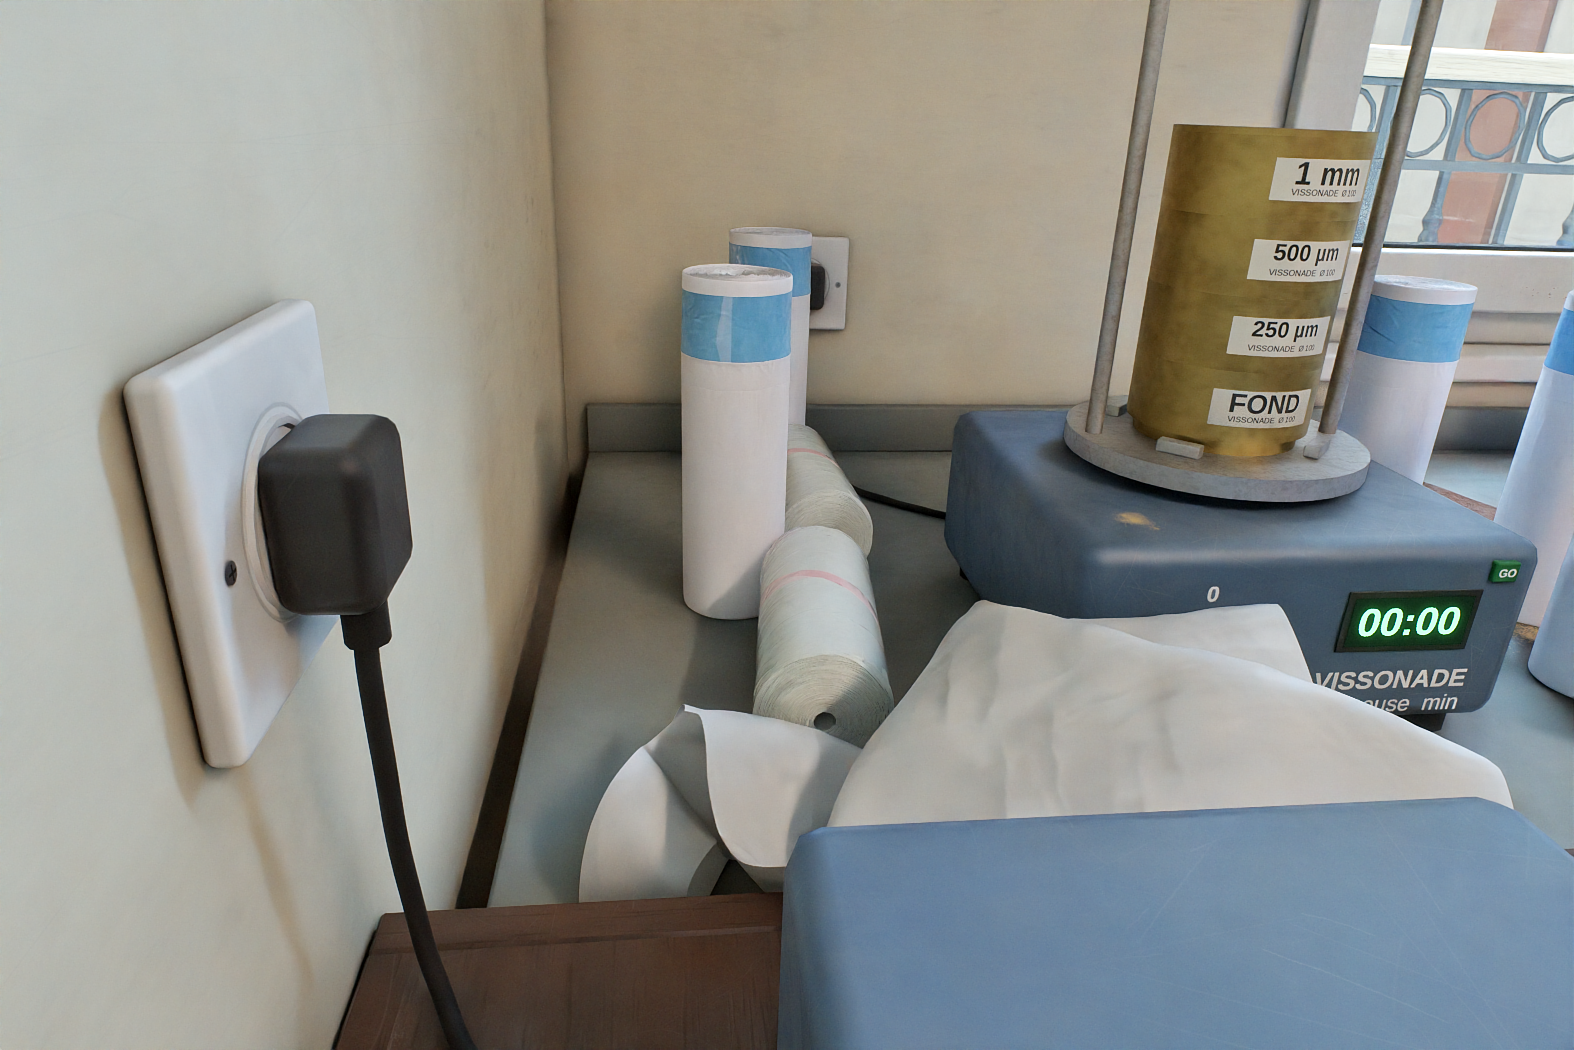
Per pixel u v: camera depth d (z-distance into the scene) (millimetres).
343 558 222
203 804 215
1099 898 185
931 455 995
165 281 201
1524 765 543
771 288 587
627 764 435
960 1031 157
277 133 259
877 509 856
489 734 547
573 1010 303
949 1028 158
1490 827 208
